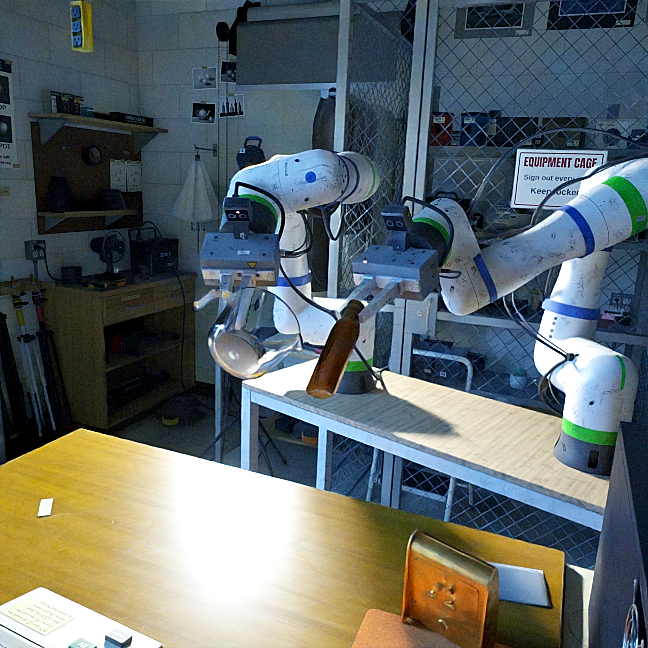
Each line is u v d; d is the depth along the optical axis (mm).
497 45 2936
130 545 934
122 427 3503
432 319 2059
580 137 2510
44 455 1217
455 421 1502
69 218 3404
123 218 3806
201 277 3910
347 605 822
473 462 1282
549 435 1441
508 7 2882
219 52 3535
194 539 957
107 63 3543
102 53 3498
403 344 2126
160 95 3755
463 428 1461
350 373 1658
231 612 799
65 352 3327
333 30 2976
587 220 1136
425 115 1935
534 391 2901
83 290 3175
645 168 1150
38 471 1152
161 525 991
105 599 813
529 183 1858
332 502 1086
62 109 3028
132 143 3793
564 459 1289
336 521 1025
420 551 752
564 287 1390
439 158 3155
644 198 1128
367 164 1397
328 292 2195
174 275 3753
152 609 798
